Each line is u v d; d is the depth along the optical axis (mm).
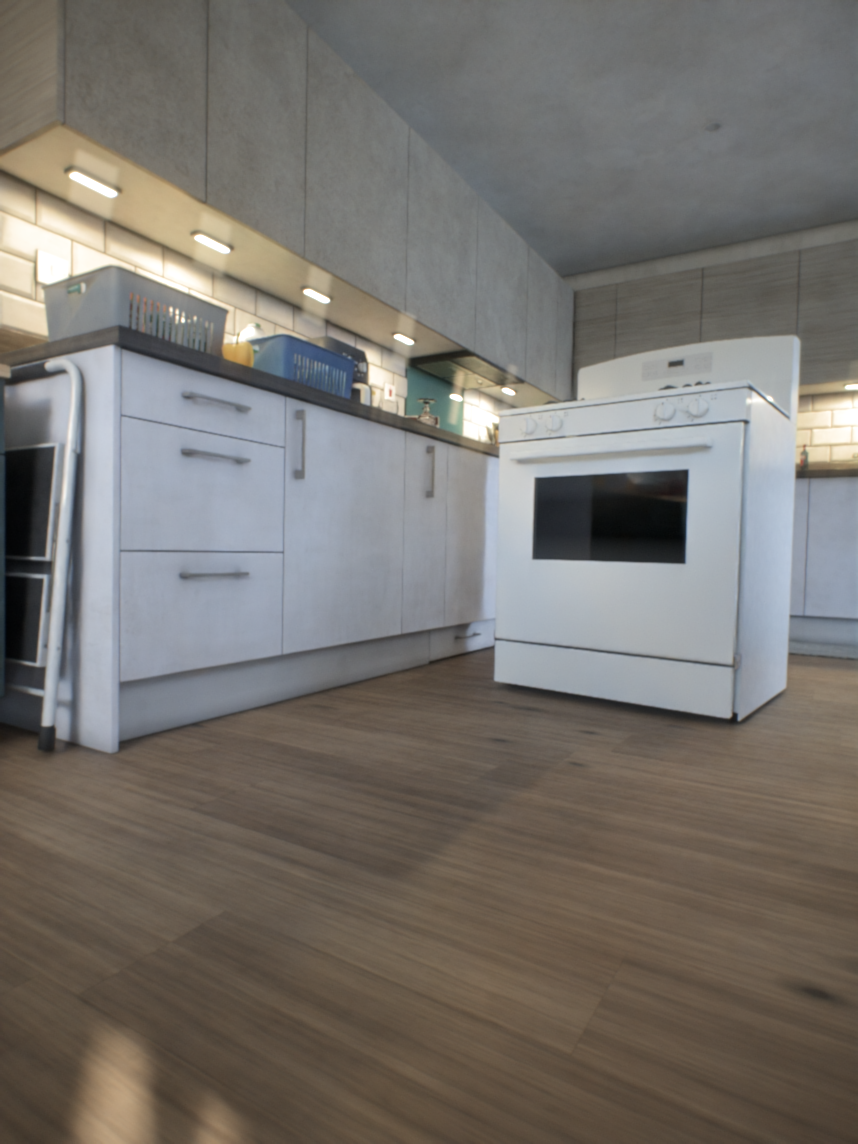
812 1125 547
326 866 972
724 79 2781
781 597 2202
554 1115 551
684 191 3645
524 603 2177
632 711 1969
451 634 2857
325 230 2307
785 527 2208
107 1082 574
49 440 1563
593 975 734
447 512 2661
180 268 2268
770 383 2237
